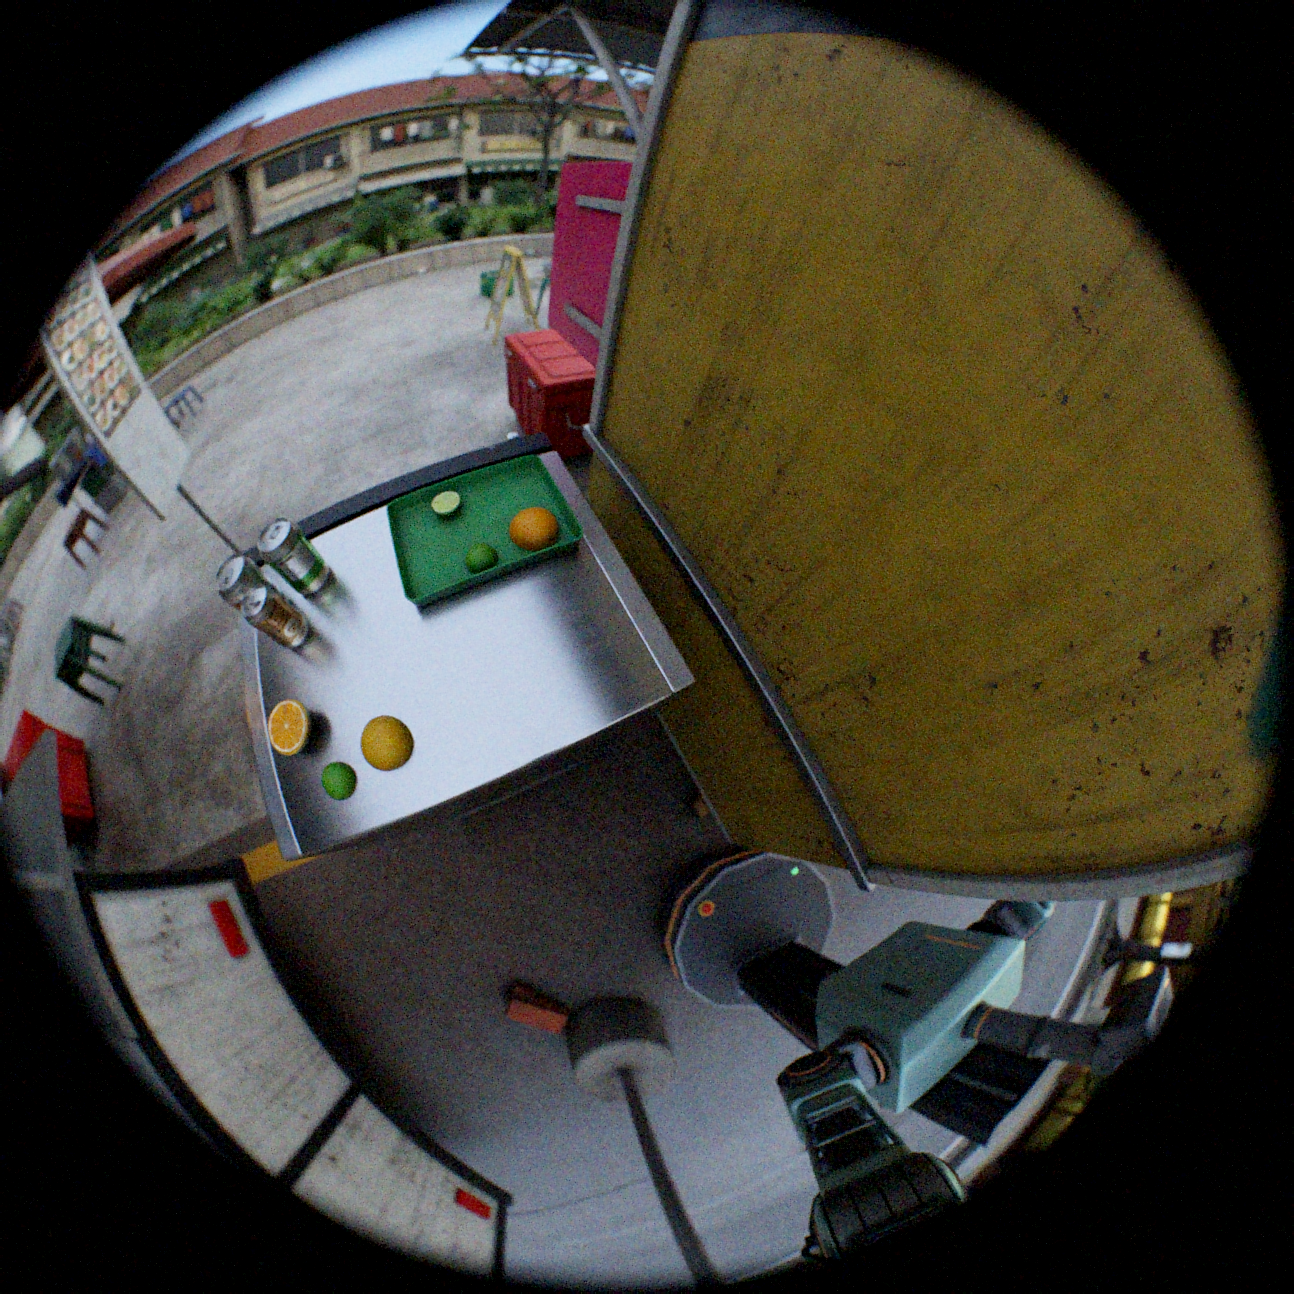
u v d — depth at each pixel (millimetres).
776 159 126
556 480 560
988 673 225
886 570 296
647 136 168
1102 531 103
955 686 261
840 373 242
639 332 437
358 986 716
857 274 168
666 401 470
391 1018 688
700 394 407
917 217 92
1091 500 104
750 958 810
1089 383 69
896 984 318
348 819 325
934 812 310
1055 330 70
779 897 906
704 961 801
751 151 132
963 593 230
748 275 250
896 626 307
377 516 484
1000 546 186
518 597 471
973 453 177
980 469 177
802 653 449
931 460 212
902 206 93
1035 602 170
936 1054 161
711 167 173
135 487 438
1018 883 189
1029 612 177
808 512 354
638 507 636
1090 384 68
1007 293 83
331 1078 279
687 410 443
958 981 243
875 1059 198
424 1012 739
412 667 412
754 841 795
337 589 429
